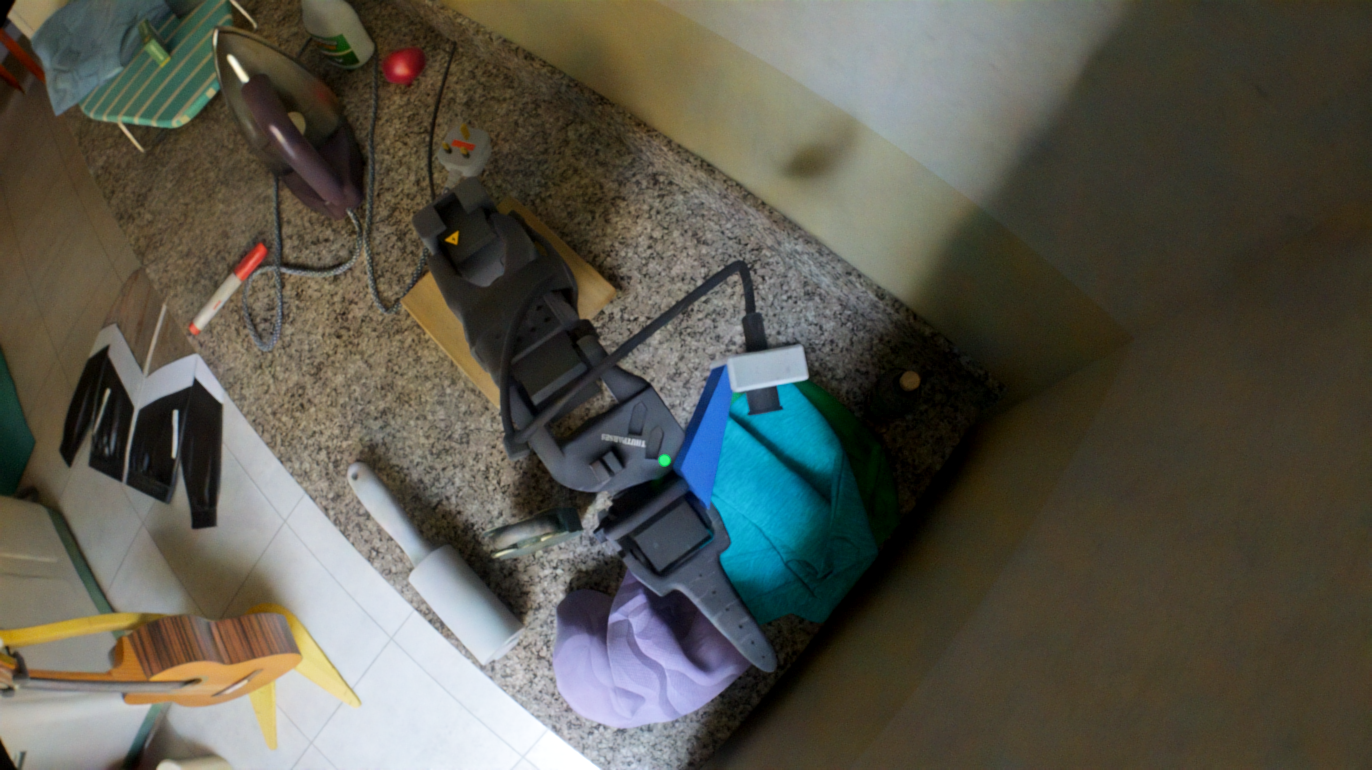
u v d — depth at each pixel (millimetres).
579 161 713
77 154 1813
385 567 617
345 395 656
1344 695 91
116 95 637
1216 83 218
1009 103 332
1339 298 180
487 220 431
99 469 1510
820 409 637
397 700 1413
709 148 620
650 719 539
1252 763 107
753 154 577
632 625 531
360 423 650
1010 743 229
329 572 1481
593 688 520
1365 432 135
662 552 316
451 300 383
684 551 318
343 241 696
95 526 1488
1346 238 189
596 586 615
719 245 689
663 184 705
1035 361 528
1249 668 134
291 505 1516
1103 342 438
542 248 673
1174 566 209
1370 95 149
